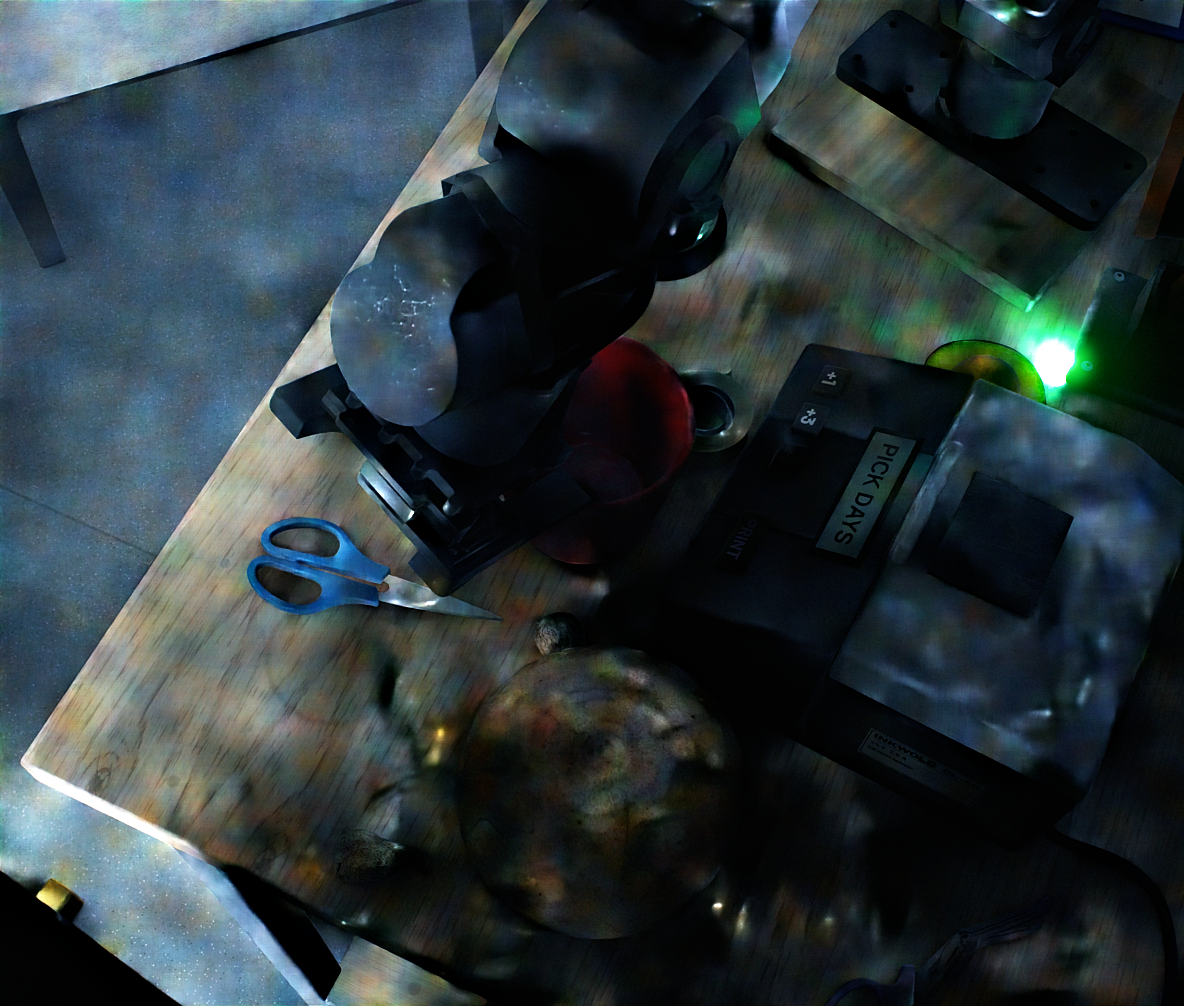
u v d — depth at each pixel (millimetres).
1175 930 722
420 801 739
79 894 1594
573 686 665
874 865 732
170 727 752
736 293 892
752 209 922
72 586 1762
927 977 704
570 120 495
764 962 708
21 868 1605
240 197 2044
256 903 1011
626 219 525
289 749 749
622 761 638
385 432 583
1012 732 628
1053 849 739
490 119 528
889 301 893
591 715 652
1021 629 649
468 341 481
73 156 2067
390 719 758
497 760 655
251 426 837
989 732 635
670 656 743
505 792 647
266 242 2010
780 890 724
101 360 1912
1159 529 690
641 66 487
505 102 510
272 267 1991
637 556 807
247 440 832
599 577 800
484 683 769
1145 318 830
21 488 1821
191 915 1588
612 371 777
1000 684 636
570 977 702
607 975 703
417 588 788
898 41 959
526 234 494
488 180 510
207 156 2076
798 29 525
